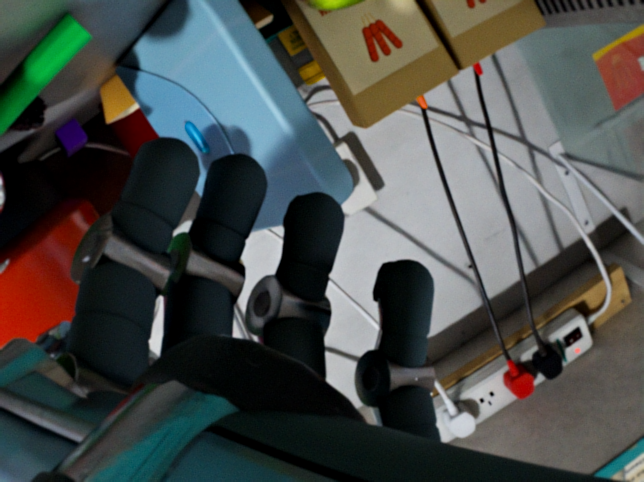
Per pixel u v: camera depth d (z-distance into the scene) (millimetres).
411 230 768
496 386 652
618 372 600
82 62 301
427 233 772
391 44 449
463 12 452
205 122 349
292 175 325
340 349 808
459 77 711
